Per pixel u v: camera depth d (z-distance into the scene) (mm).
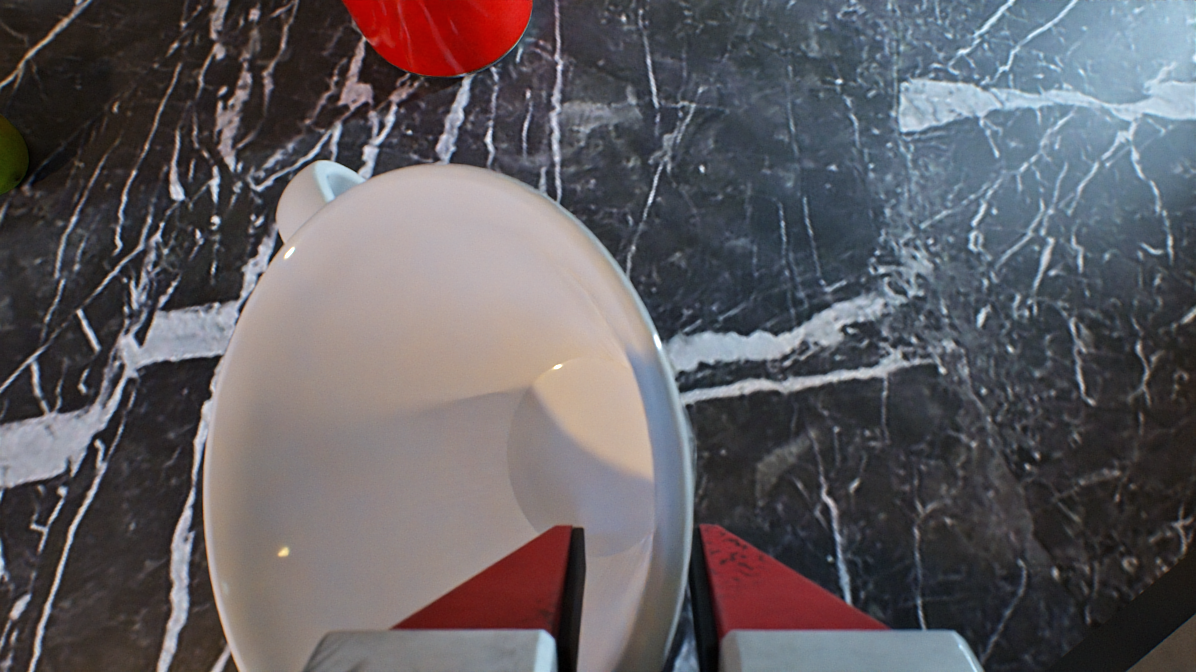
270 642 120
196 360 417
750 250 435
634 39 469
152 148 448
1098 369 420
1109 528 399
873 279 432
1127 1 479
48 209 438
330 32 468
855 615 79
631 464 155
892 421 412
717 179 446
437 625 78
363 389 143
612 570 145
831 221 440
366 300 131
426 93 458
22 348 417
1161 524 400
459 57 432
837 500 401
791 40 470
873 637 70
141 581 388
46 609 384
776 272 432
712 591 88
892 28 472
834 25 472
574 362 164
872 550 395
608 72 463
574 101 458
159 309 424
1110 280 433
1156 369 420
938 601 389
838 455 407
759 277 431
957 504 401
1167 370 420
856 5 476
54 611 384
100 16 469
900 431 411
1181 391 417
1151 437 411
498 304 140
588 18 472
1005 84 463
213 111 454
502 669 68
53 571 389
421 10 385
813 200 443
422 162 447
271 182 443
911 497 402
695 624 93
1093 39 472
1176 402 416
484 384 162
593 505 159
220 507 126
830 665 67
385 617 132
